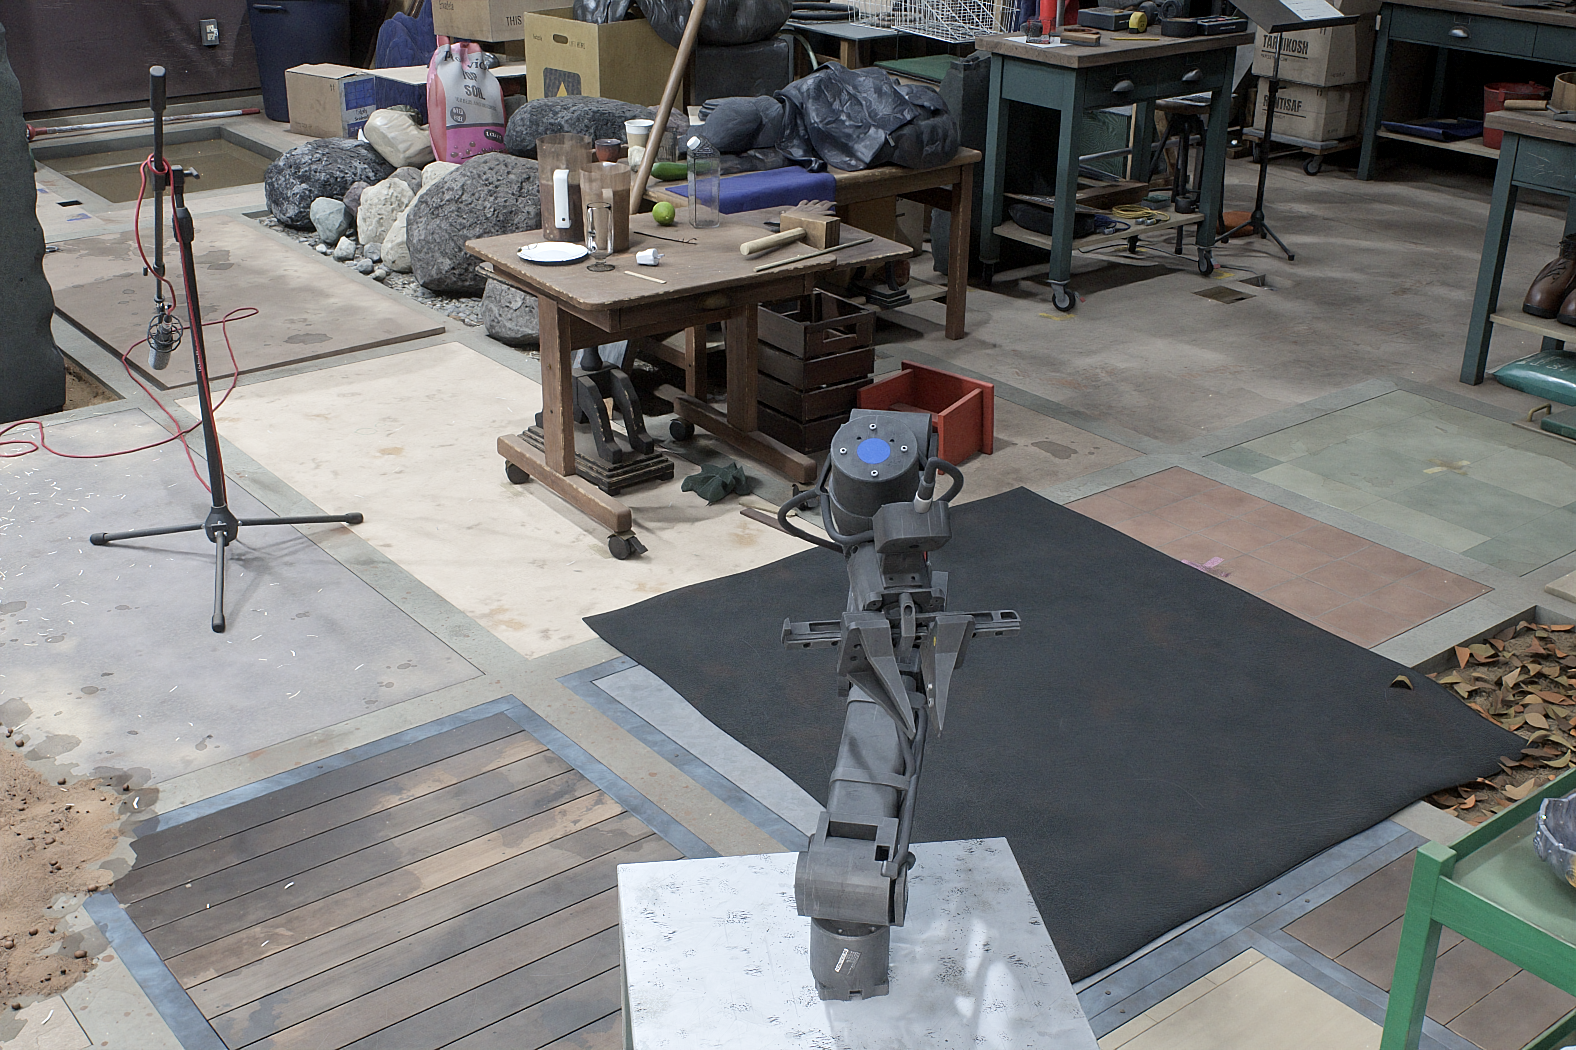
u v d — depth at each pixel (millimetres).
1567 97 5043
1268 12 6252
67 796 3171
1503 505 4472
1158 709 3496
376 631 3770
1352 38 7624
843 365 4697
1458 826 3143
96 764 3274
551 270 4042
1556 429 4902
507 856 3023
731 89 7162
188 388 5139
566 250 4164
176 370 5254
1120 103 5785
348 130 8219
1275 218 7131
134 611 3841
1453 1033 2639
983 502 4431
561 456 4222
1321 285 6261
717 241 4291
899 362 5433
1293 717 3470
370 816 3128
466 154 6895
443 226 5904
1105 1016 2664
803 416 4673
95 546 4143
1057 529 4285
